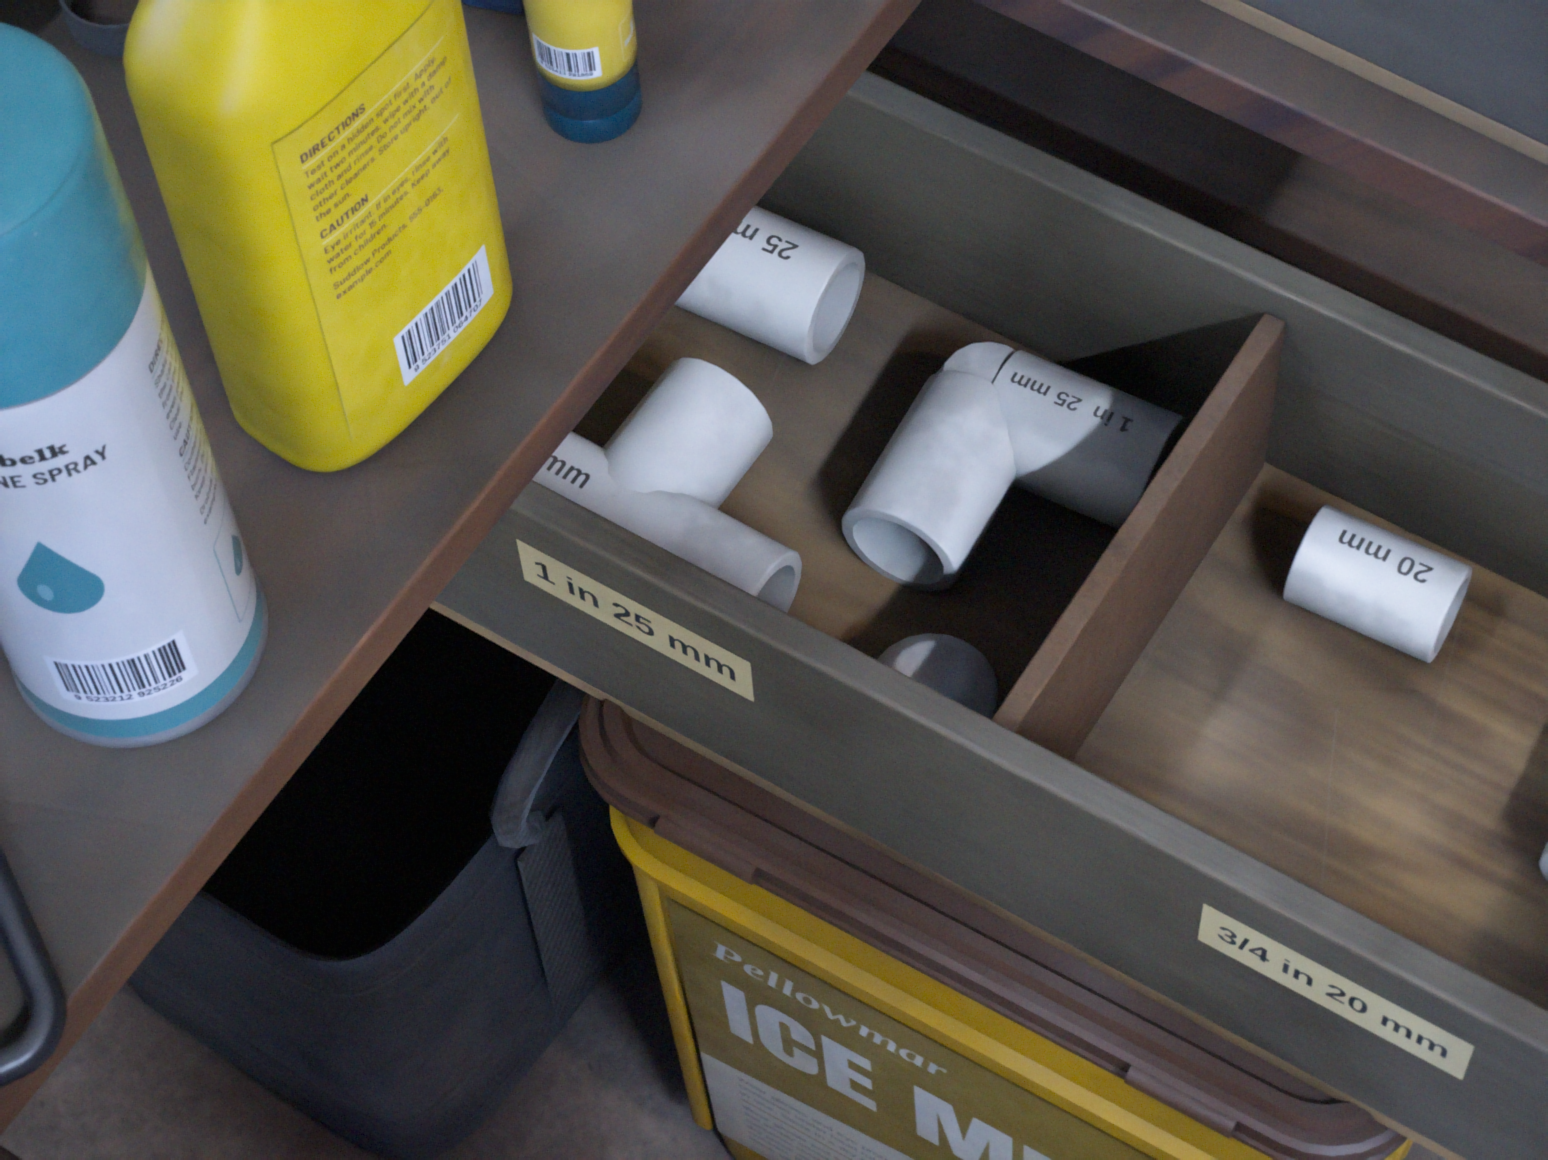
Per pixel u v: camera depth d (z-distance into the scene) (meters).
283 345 0.789
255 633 0.808
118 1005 1.412
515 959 1.308
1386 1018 0.915
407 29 0.743
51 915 0.780
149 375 0.703
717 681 0.995
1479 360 0.995
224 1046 1.366
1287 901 0.903
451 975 1.260
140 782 0.798
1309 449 1.069
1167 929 0.952
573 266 0.874
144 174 0.896
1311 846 1.017
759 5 0.919
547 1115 1.378
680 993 1.212
